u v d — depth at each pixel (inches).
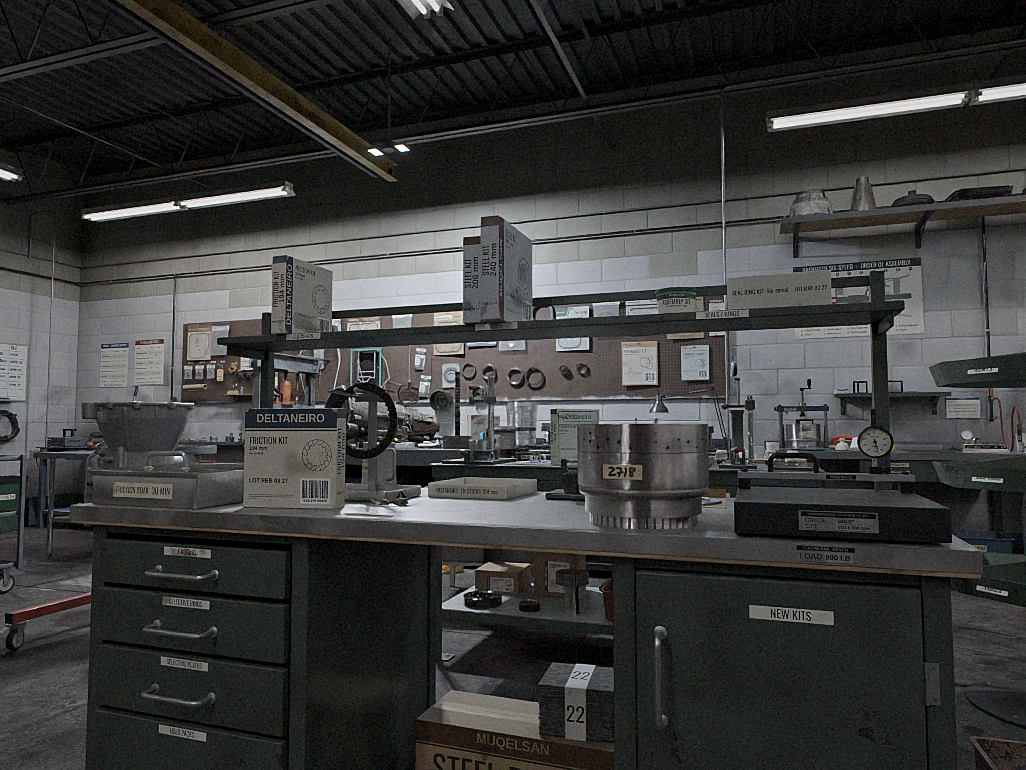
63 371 314.74
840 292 214.64
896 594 40.29
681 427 46.57
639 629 45.05
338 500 58.72
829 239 216.82
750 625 42.83
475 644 135.32
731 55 223.92
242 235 293.41
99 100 256.90
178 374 300.73
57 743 93.22
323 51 224.01
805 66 221.96
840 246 215.55
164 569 58.39
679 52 224.87
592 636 140.38
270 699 54.16
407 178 268.31
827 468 213.22
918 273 207.79
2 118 270.95
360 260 273.28
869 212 196.33
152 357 305.98
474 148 259.51
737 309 59.69
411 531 50.22
